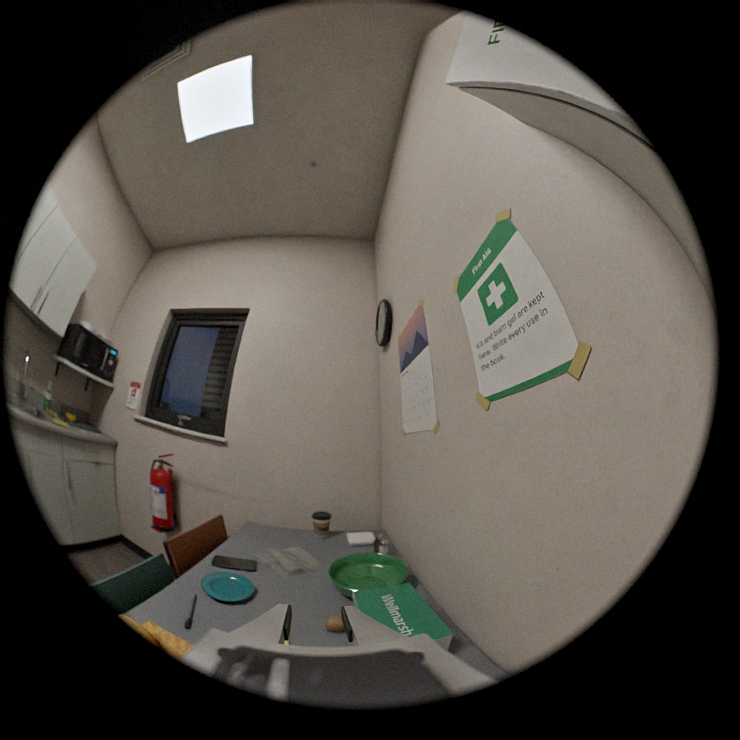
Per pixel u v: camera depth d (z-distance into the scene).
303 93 0.568
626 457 0.068
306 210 1.456
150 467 0.774
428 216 0.577
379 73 0.454
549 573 0.083
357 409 1.154
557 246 0.168
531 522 0.159
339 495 0.948
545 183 0.153
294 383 1.166
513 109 0.093
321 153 1.009
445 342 0.491
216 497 0.822
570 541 0.087
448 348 0.475
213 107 0.467
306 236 1.695
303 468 0.984
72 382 0.555
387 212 1.199
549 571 0.086
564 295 0.171
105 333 0.973
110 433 0.749
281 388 1.143
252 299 1.357
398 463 0.761
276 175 1.127
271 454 0.988
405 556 0.517
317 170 1.134
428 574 0.347
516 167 0.193
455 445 0.401
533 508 0.167
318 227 1.626
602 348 0.121
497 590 0.139
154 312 1.202
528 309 0.235
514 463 0.230
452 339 0.458
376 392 1.208
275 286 1.425
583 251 0.131
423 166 0.571
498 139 0.202
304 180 1.201
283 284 1.440
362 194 1.339
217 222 1.412
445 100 0.303
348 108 0.703
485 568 0.193
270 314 1.326
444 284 0.499
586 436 0.127
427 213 0.583
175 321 1.286
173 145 0.597
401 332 0.861
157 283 1.317
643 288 0.062
